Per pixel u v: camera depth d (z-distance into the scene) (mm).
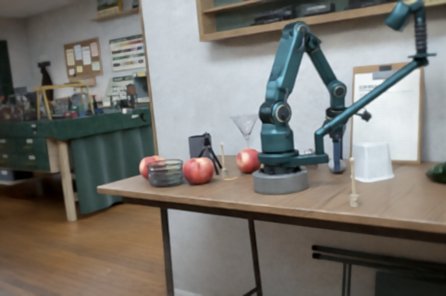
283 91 1306
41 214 4527
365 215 1043
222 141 2059
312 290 1898
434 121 1513
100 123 4311
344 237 1774
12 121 4395
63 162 4116
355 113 1302
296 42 1311
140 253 3219
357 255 1729
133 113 4597
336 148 1420
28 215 4535
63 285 2798
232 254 2127
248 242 2060
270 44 1837
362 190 1248
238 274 2124
